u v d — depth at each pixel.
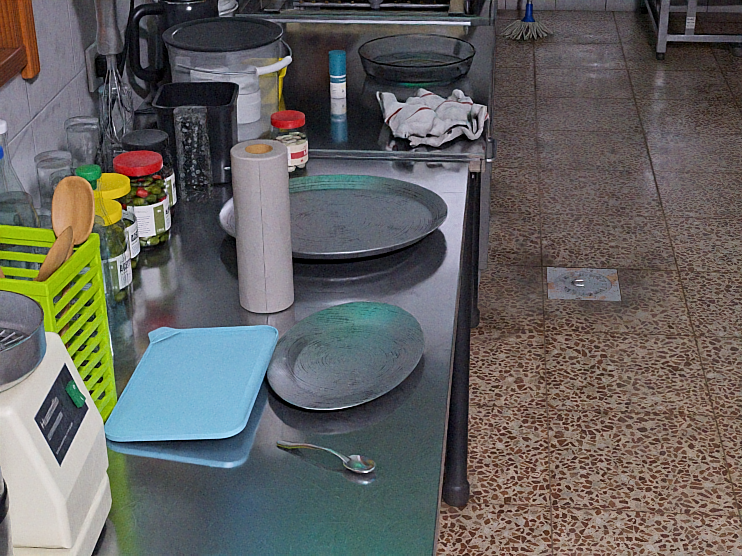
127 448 1.570
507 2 6.527
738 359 3.353
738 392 3.207
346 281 1.971
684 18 6.343
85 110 2.485
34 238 1.571
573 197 4.337
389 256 2.049
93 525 1.362
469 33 3.162
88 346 1.556
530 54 5.831
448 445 2.749
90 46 2.489
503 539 2.697
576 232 4.082
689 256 3.913
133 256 1.991
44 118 2.264
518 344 3.440
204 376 1.693
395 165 2.403
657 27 5.781
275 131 2.549
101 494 1.396
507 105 5.200
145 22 2.879
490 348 3.423
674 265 3.858
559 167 4.584
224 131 2.282
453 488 2.783
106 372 1.626
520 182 4.463
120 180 1.967
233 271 2.008
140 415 1.621
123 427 1.600
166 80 2.692
